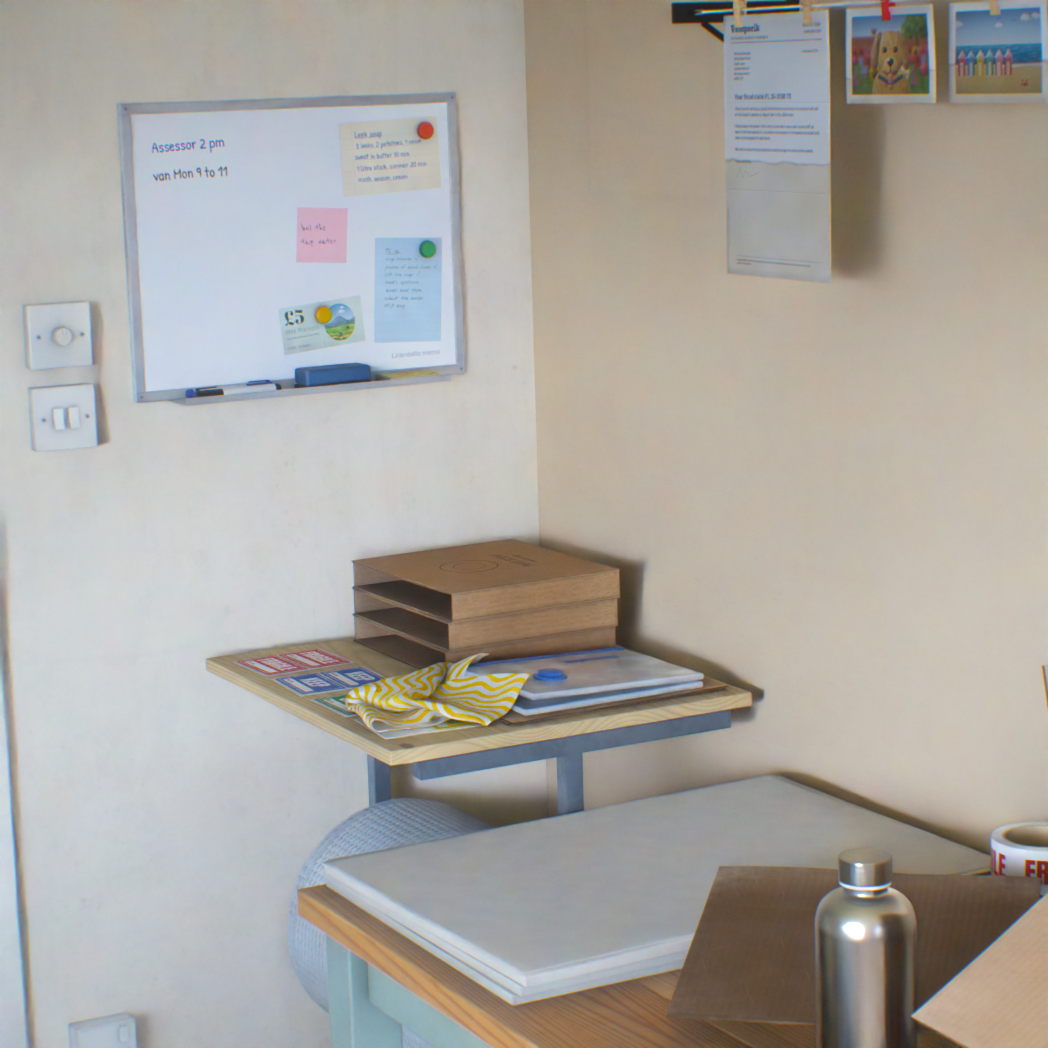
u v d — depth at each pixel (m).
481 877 2.868
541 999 2.583
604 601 3.517
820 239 2.876
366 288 3.659
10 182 3.406
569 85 3.633
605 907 2.753
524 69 3.740
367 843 3.569
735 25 2.968
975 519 2.928
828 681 3.225
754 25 2.943
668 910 2.738
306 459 3.664
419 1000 2.805
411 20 3.645
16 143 3.403
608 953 2.611
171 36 3.482
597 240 3.612
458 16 3.678
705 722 3.285
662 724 3.255
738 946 2.532
